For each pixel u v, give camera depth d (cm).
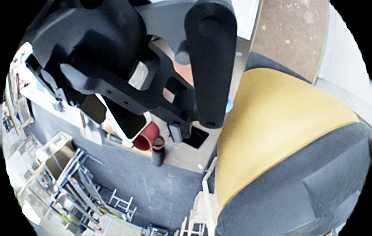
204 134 51.4
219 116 5.8
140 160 190.7
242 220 26.4
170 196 231.5
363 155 10.1
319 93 35.2
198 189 203.4
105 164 222.5
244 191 33.8
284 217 17.2
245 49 34.3
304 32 71.5
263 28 83.3
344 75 49.9
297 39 78.1
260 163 36.0
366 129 11.2
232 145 54.9
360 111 34.4
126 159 197.3
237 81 39.9
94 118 11.3
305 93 38.5
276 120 38.6
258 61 99.9
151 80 5.8
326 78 74.8
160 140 57.4
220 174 56.7
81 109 9.3
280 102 43.5
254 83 73.5
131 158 193.0
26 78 62.0
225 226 31.7
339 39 45.0
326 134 23.5
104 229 387.1
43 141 290.5
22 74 60.7
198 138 52.7
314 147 22.2
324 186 15.8
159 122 52.8
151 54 6.1
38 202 287.5
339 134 18.0
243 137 49.4
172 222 320.8
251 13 23.6
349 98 46.5
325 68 74.0
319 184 16.6
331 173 15.2
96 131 180.1
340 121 21.4
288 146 30.5
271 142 36.0
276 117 39.6
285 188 21.8
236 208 32.7
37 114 217.6
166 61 6.5
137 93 5.1
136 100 5.0
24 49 43.7
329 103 27.7
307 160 21.8
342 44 43.2
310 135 26.4
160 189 223.9
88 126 179.0
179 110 6.8
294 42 80.8
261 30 84.9
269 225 18.7
